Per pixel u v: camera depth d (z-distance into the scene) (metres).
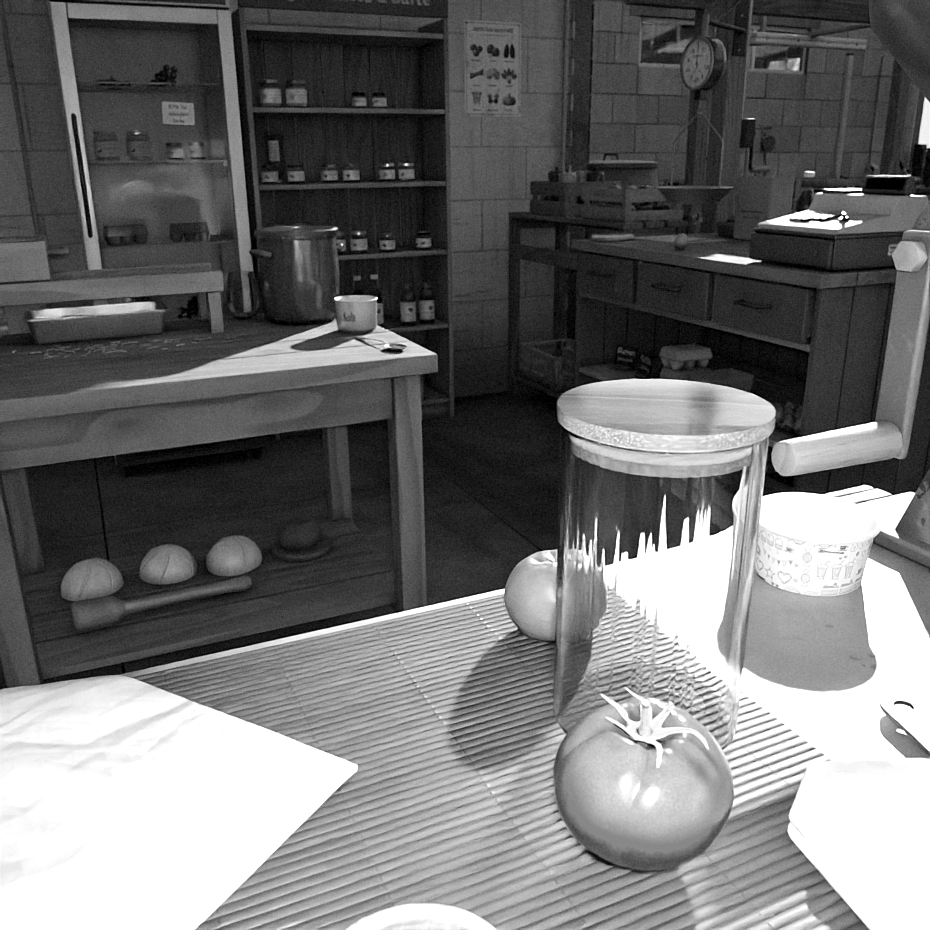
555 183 3.892
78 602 1.881
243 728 0.467
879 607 0.599
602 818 0.343
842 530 0.665
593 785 0.348
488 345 4.554
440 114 3.782
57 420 1.570
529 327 4.624
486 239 4.368
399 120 3.973
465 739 0.460
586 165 4.442
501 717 0.478
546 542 2.823
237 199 3.247
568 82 4.296
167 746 0.450
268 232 2.054
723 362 3.405
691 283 2.627
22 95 3.378
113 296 1.947
